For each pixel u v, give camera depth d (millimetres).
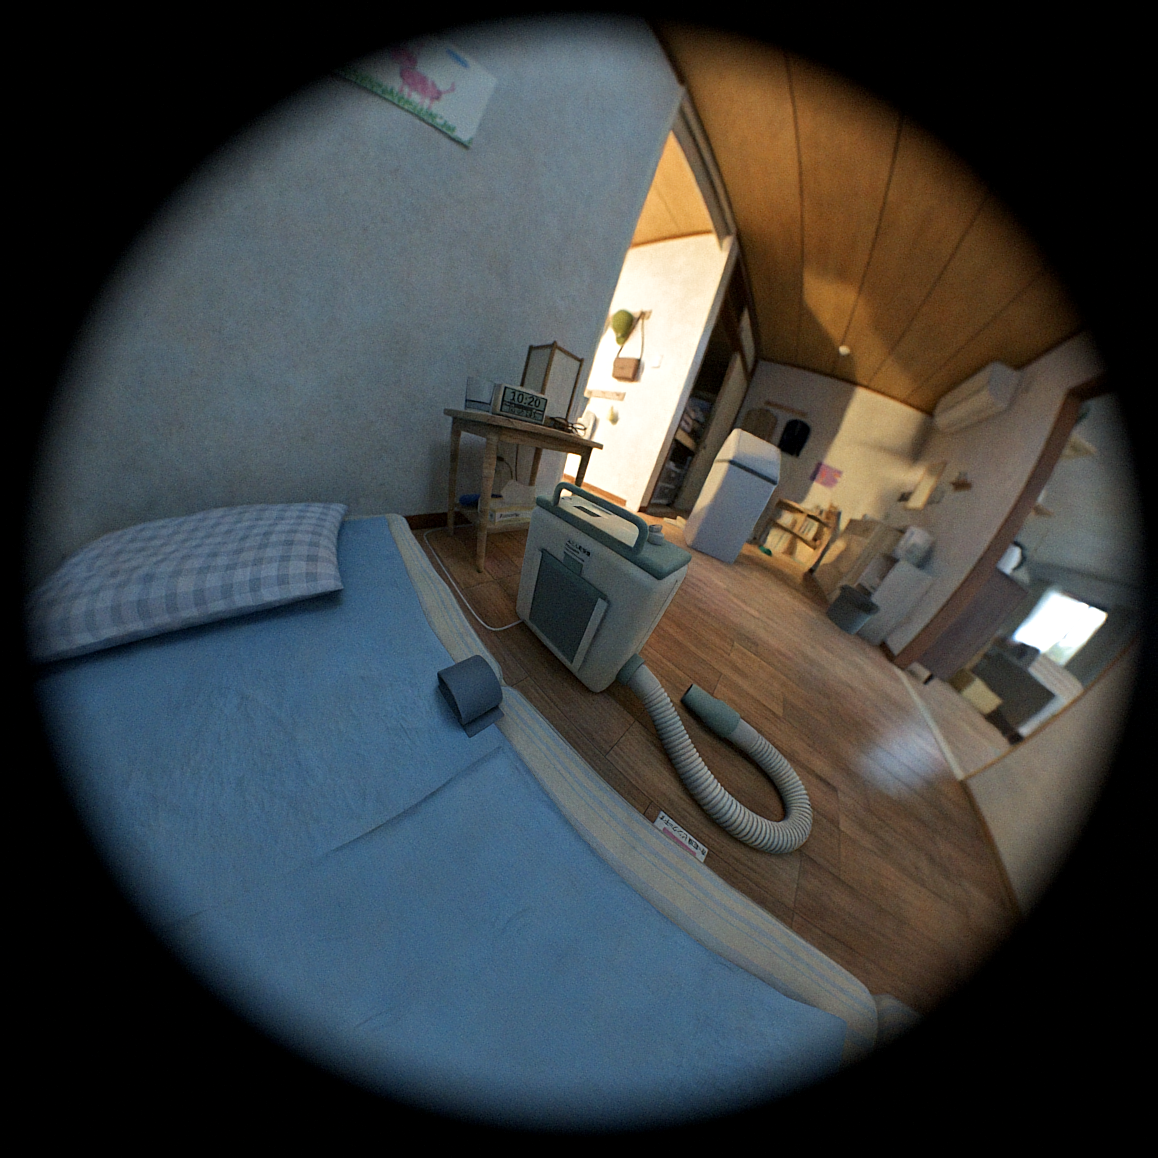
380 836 121
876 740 446
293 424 359
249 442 298
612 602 350
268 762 117
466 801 174
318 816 110
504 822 168
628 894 132
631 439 1838
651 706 395
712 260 970
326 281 234
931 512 1059
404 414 556
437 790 173
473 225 329
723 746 400
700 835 253
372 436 525
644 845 178
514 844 154
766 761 345
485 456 508
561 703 415
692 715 455
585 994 60
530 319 618
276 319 212
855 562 1446
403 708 229
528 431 512
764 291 1220
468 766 203
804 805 260
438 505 801
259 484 355
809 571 2540
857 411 1725
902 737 461
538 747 248
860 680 721
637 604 323
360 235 211
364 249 237
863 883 150
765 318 1537
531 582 464
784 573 1912
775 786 330
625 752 360
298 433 378
